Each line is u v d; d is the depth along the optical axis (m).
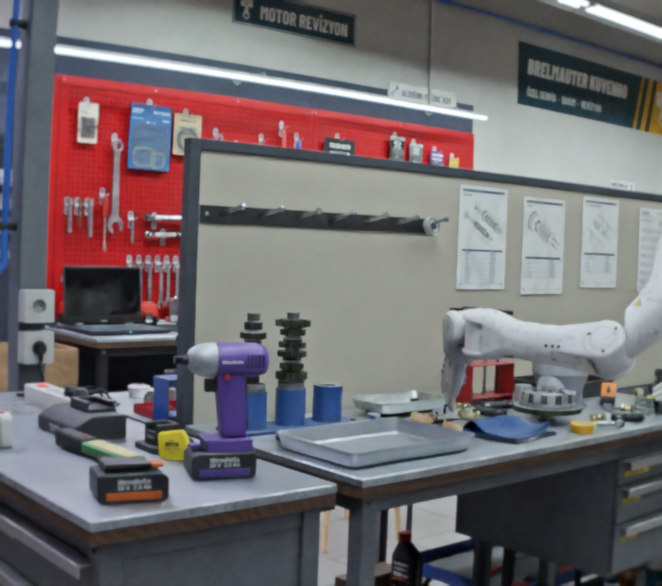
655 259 1.978
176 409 2.251
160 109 5.003
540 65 7.101
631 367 1.928
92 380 4.909
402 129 6.173
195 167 2.217
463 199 2.808
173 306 4.782
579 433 2.278
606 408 2.620
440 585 3.814
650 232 3.474
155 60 4.751
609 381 2.916
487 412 2.493
